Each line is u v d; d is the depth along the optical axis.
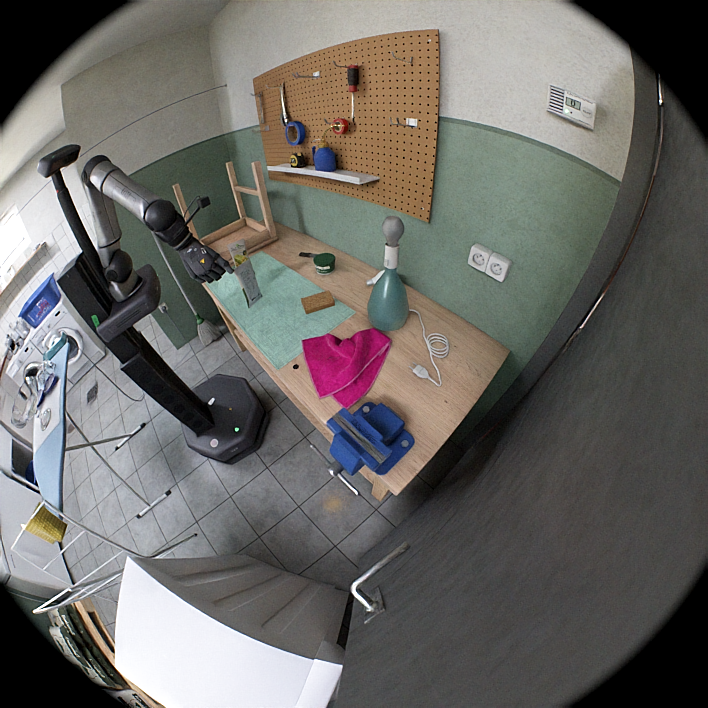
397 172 0.670
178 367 1.888
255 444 1.384
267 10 0.313
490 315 0.775
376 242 0.978
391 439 0.586
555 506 0.155
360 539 1.140
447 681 0.052
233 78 0.772
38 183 0.695
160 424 1.570
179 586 0.402
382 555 0.694
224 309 0.971
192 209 1.441
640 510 0.055
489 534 0.235
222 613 0.371
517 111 0.317
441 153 0.546
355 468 0.513
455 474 1.009
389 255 0.673
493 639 0.070
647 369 0.124
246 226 1.421
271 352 0.820
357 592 0.292
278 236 1.324
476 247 0.641
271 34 0.445
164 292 1.644
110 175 0.344
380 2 0.206
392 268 0.705
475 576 0.171
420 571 0.309
